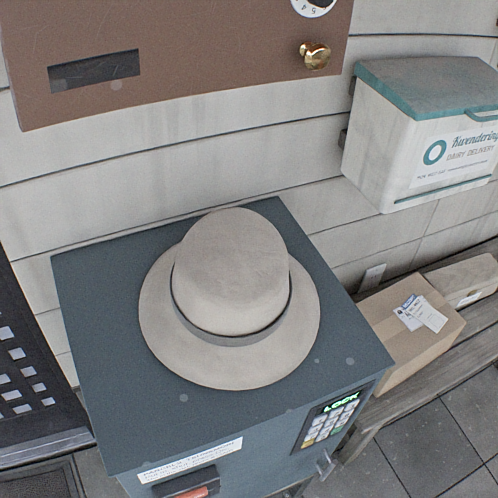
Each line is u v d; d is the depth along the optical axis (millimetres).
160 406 586
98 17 375
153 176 727
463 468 1306
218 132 720
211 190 801
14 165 602
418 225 1195
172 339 627
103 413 571
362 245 1140
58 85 405
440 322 1043
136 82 440
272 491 994
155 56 429
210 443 561
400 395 1049
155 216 788
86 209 714
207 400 597
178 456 559
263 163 808
